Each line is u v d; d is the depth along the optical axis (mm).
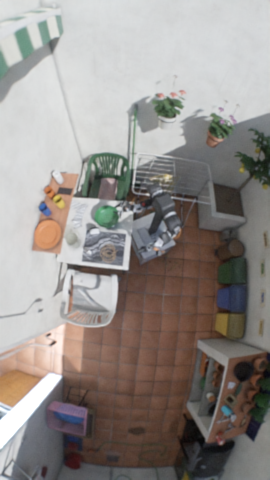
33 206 1186
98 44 749
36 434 956
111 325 2164
